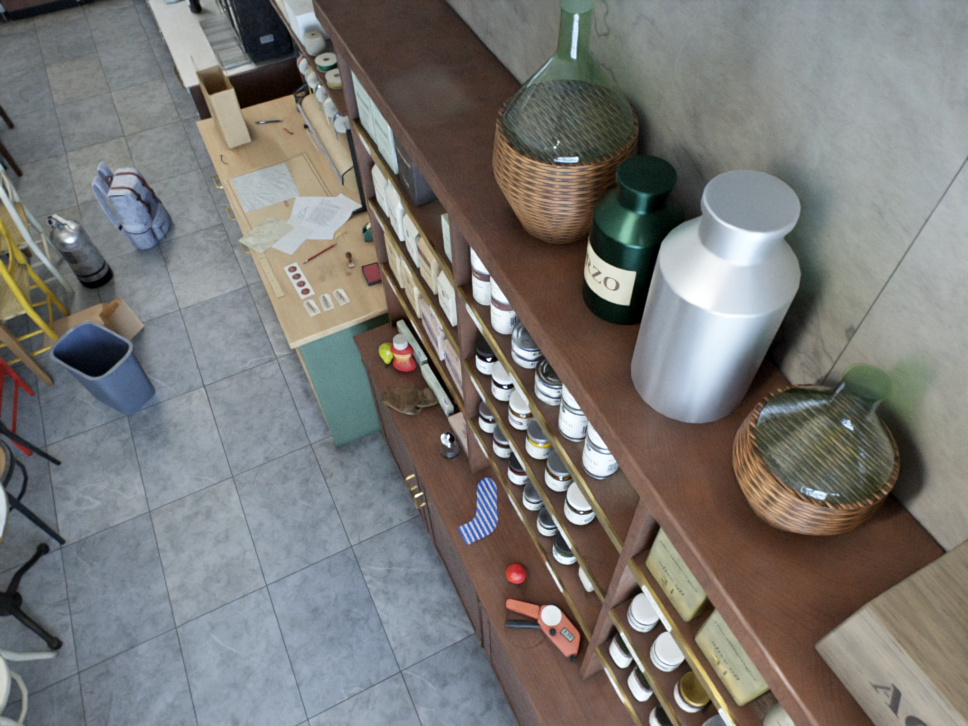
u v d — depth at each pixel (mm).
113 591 3223
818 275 992
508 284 1264
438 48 1702
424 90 1604
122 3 6238
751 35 941
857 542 972
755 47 943
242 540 3347
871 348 954
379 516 3402
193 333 4080
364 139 2073
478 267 1601
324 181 3457
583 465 1434
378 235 2514
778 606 925
